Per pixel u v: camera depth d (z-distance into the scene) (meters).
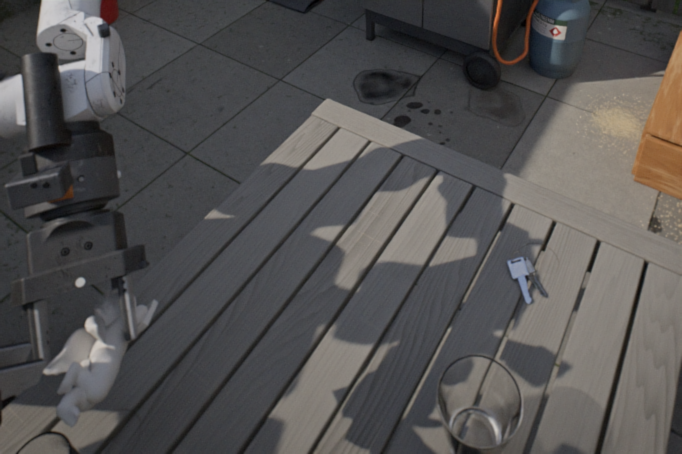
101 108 0.641
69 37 0.702
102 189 0.609
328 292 0.891
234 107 2.363
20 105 0.617
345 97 2.415
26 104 0.587
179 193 1.992
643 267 0.950
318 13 2.972
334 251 0.952
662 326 0.846
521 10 2.660
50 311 1.637
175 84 2.488
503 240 0.969
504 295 0.887
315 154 1.149
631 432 0.732
